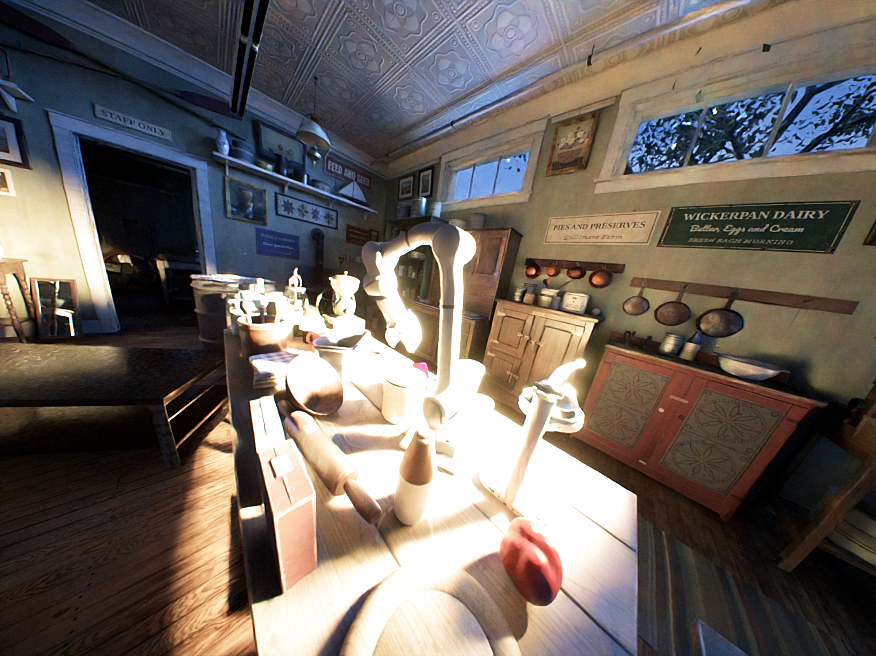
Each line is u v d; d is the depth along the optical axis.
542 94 1.940
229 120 2.413
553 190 2.074
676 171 1.468
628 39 1.324
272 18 1.605
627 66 1.538
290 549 0.221
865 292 1.034
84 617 0.561
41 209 1.761
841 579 0.947
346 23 1.585
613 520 0.380
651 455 1.422
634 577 0.299
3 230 1.656
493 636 0.216
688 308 1.498
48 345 1.124
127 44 1.789
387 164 3.744
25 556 0.639
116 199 4.200
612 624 0.248
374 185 3.851
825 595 0.878
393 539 0.305
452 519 0.344
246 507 0.311
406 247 0.474
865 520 0.859
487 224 2.616
